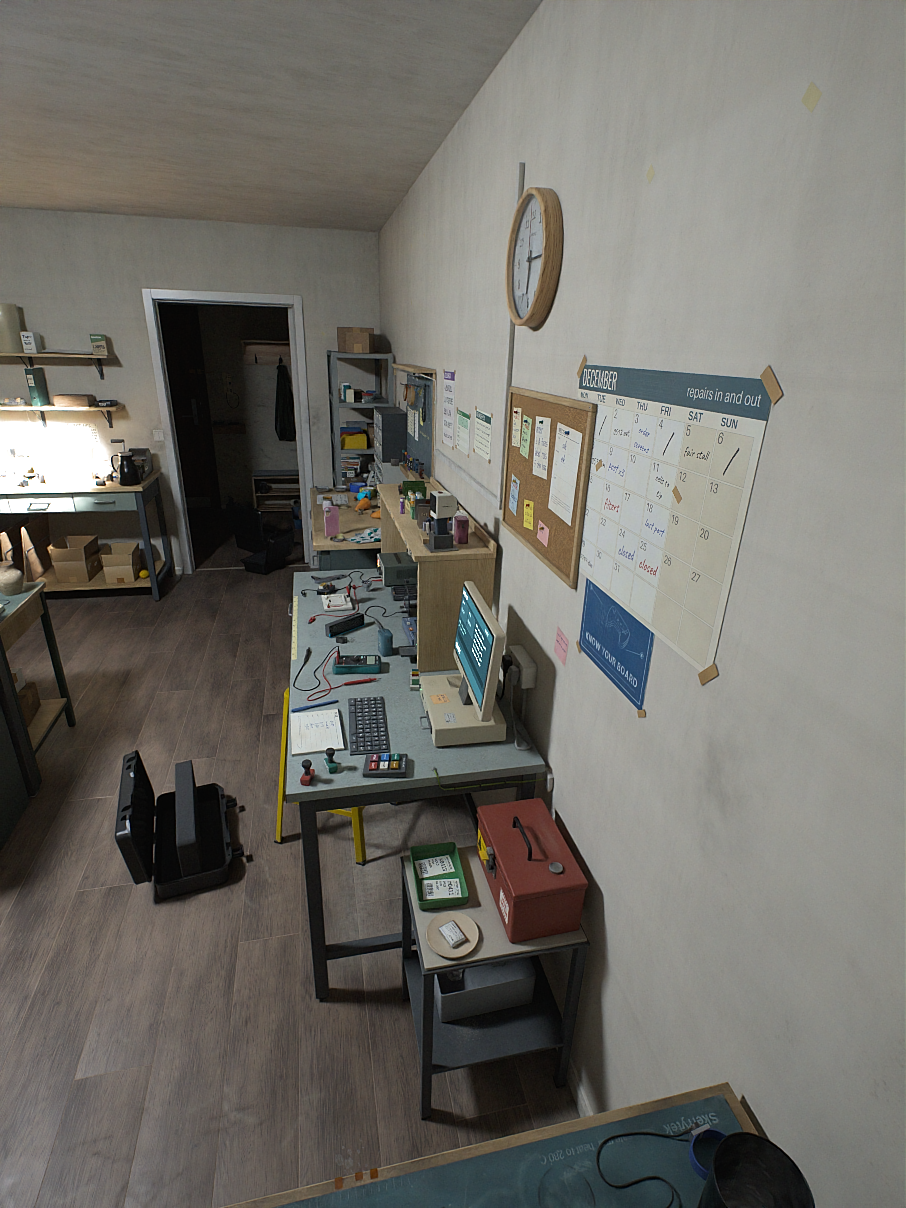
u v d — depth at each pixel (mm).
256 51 1735
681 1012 1111
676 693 1065
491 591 2049
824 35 695
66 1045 1713
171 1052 1704
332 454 4995
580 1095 1587
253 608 4531
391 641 2199
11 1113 1561
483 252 2012
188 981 1894
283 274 4476
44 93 2086
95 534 4890
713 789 979
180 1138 1522
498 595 2078
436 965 1368
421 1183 825
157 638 4037
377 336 4770
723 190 873
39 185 3392
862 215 662
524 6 1464
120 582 4536
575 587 1446
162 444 4741
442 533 1987
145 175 3112
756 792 881
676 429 1016
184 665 3715
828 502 728
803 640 778
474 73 1832
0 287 4154
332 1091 1627
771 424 810
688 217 954
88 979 1890
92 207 3937
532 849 1484
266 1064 1683
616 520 1236
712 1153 866
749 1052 931
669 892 1127
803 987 814
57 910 2113
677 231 984
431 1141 1531
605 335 1237
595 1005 1487
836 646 729
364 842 2325
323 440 4984
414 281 3238
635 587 1178
